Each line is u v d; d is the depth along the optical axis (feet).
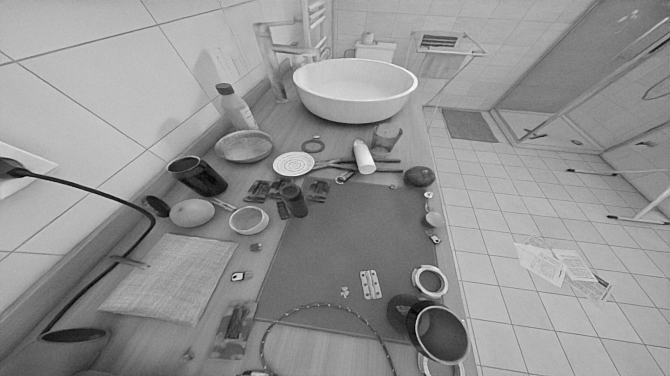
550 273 3.612
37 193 0.872
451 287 1.078
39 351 0.710
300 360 0.864
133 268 1.098
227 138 1.758
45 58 0.824
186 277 1.051
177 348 0.879
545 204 4.683
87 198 1.044
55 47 0.845
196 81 1.569
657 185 4.766
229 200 1.424
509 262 3.731
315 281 1.073
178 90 1.434
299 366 0.851
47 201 0.906
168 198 1.421
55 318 0.925
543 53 5.656
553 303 3.291
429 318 0.958
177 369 0.834
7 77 0.746
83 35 0.919
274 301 1.005
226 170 1.624
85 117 0.978
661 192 4.685
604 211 4.594
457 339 0.733
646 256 3.887
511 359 2.803
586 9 4.710
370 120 1.948
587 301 3.325
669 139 4.718
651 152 4.965
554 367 2.759
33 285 0.903
